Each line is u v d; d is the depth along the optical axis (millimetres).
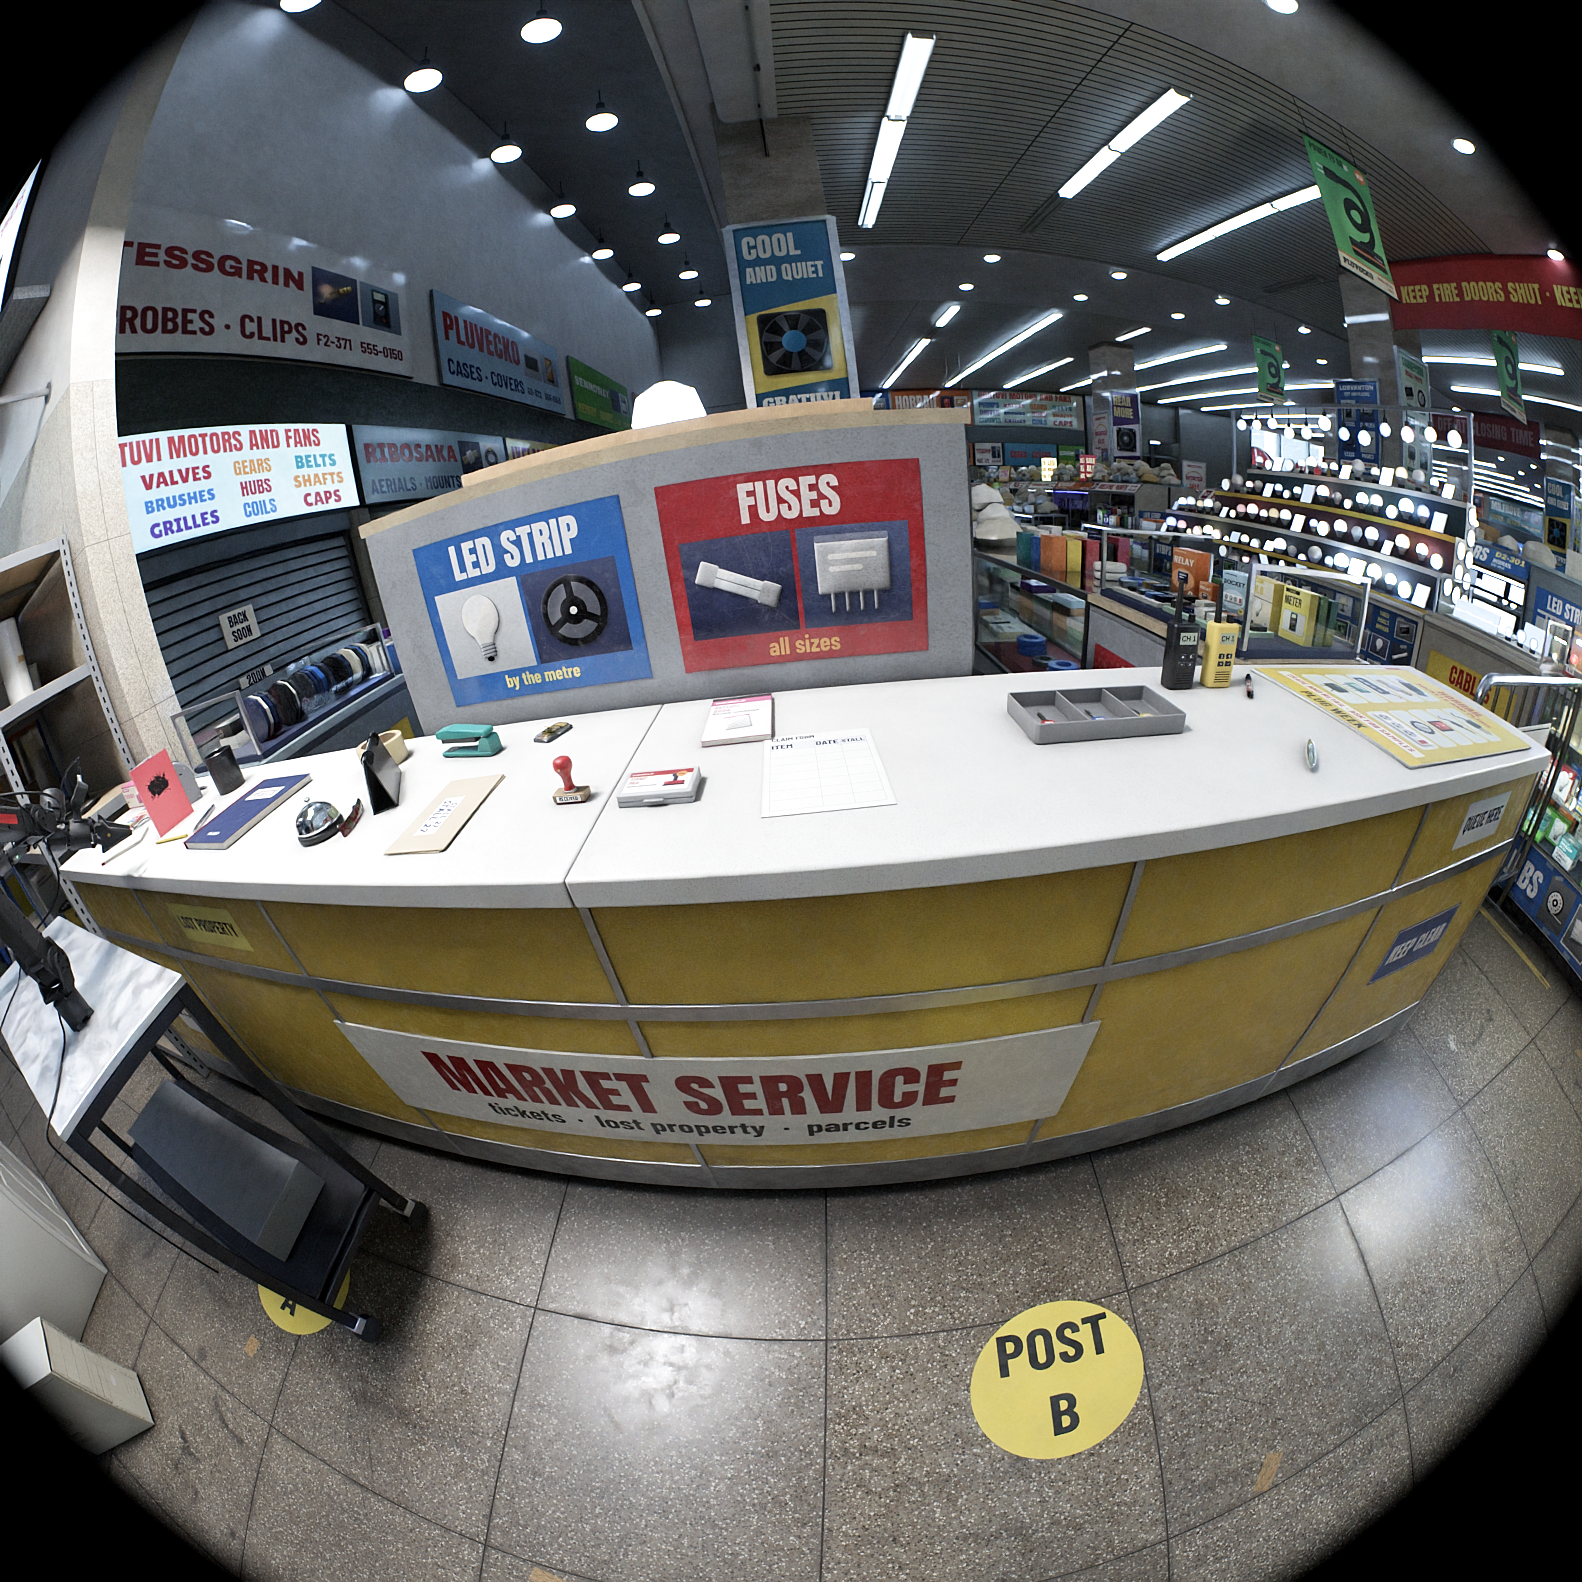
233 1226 563
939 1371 615
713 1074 724
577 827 633
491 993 678
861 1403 583
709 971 622
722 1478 459
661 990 644
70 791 1195
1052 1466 377
